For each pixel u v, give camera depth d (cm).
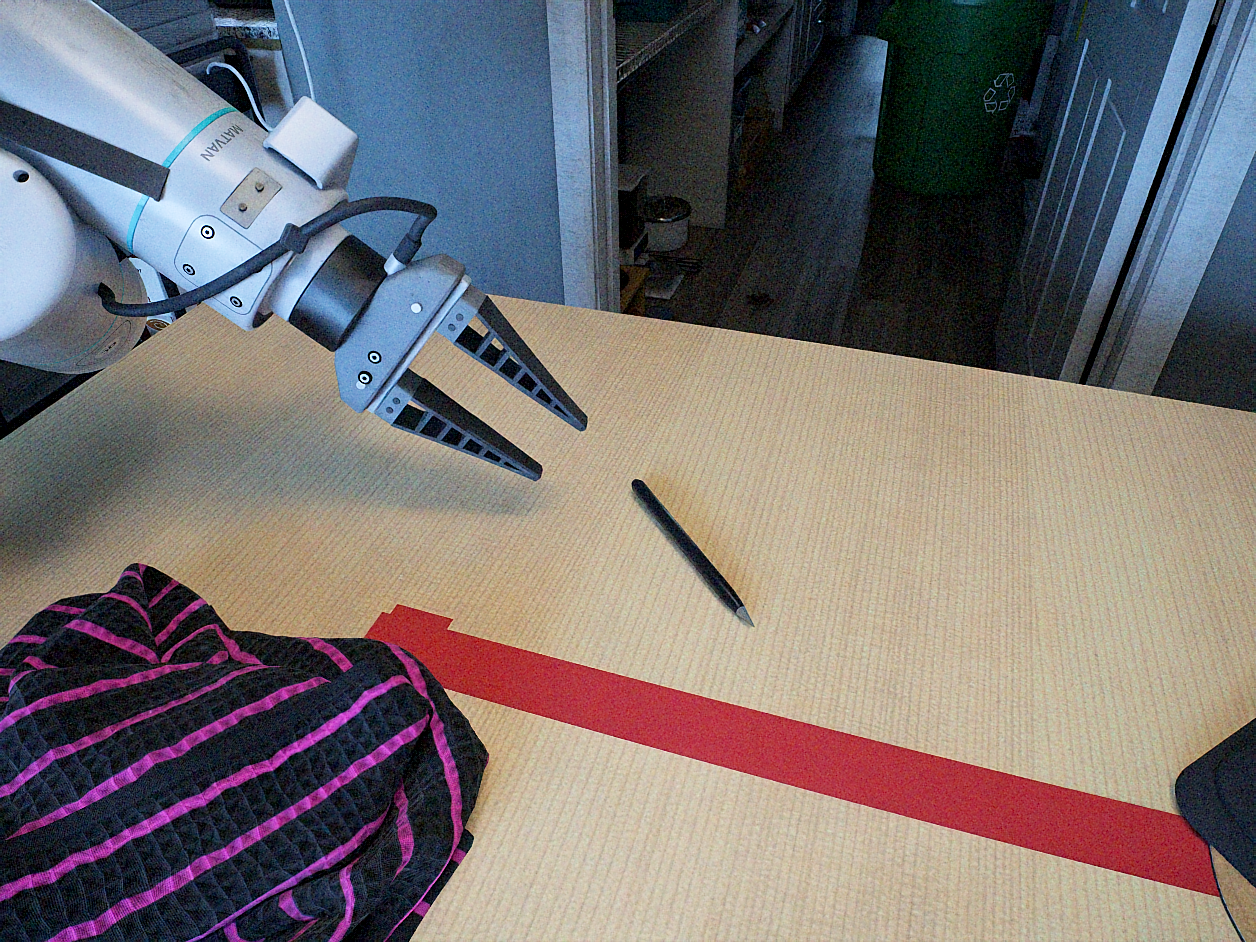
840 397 67.0
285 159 43.7
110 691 38.3
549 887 36.9
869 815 39.4
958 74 288.4
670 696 44.8
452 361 72.0
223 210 41.3
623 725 43.4
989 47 281.3
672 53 264.4
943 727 43.1
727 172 282.6
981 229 294.5
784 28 356.8
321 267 44.7
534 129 136.9
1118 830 38.4
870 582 51.2
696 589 51.0
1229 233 113.4
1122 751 41.7
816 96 431.0
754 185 329.4
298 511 57.0
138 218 41.3
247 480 59.6
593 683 45.6
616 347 73.5
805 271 268.5
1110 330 131.9
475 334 49.9
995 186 328.1
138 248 42.8
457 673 46.2
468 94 136.7
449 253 157.1
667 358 72.0
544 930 35.4
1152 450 61.2
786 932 35.2
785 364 71.0
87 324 46.1
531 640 48.0
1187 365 126.3
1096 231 138.8
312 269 44.5
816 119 398.9
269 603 50.4
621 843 38.5
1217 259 115.9
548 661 46.8
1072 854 37.5
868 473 59.5
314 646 44.4
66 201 41.3
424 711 39.7
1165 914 35.3
